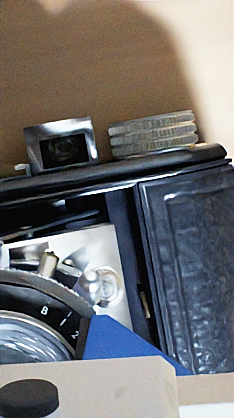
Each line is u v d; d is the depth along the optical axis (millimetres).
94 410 85
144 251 200
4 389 87
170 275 201
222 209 206
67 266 177
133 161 200
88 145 201
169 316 201
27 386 87
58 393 89
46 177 199
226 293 205
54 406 85
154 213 199
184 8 230
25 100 227
